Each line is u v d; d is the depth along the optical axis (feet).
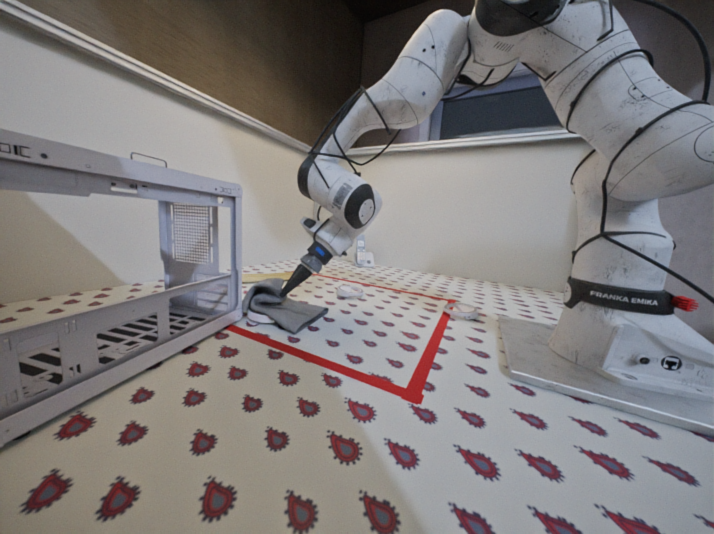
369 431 0.903
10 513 0.600
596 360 1.312
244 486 0.693
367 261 4.316
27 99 1.797
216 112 3.021
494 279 3.715
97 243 2.220
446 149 3.844
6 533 0.563
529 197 3.422
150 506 0.632
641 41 4.960
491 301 2.683
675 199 4.950
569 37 1.244
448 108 12.225
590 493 0.734
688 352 1.184
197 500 0.652
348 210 1.612
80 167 0.852
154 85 2.447
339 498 0.678
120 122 2.258
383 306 2.291
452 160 3.821
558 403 1.119
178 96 2.642
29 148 0.737
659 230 1.257
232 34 4.020
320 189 1.668
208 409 0.957
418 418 0.979
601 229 1.318
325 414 0.969
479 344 1.650
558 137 3.145
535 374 1.254
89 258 2.186
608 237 1.294
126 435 0.825
